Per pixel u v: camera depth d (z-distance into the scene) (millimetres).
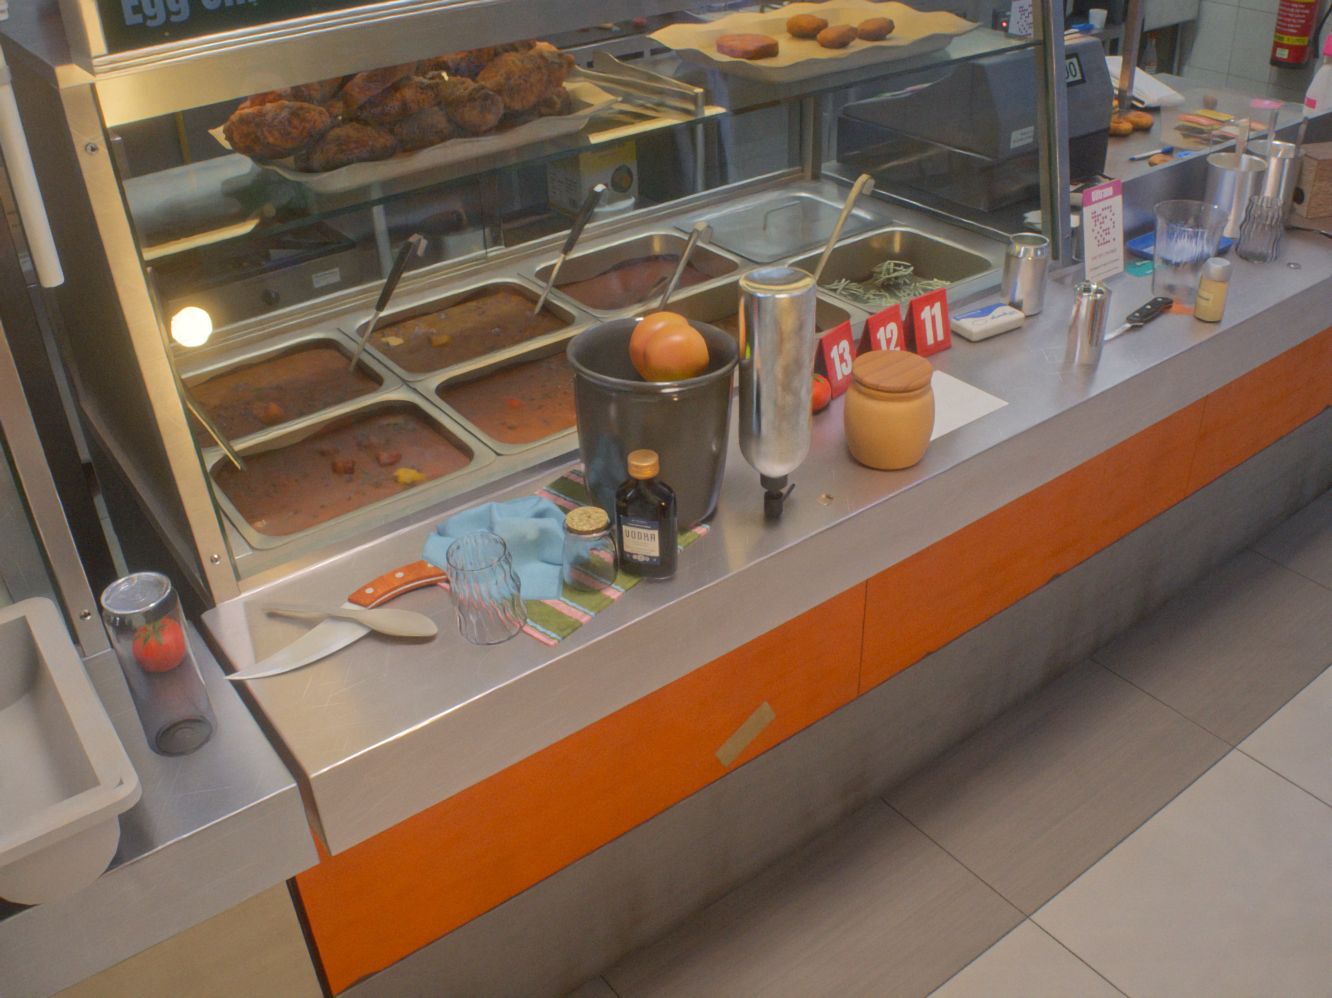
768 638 1745
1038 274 1776
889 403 1414
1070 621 2300
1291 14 4705
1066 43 2213
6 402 1071
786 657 1791
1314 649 2401
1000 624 2135
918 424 1425
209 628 1259
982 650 2134
